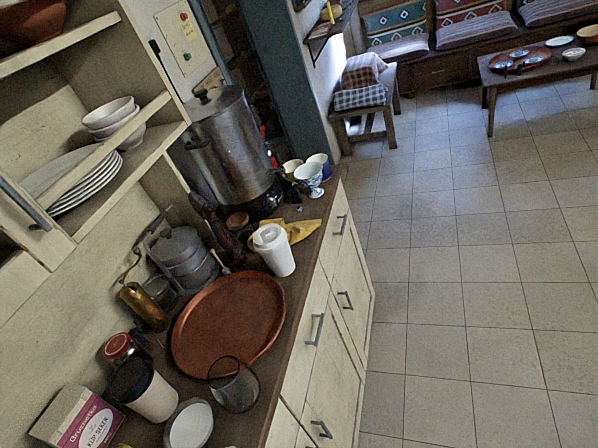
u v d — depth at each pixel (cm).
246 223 113.2
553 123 249.2
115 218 97.0
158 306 97.7
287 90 252.7
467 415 137.3
